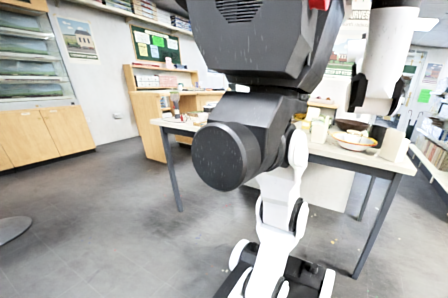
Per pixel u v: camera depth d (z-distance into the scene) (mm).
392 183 806
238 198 1853
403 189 2328
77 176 1954
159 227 1390
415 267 1236
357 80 393
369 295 1041
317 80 395
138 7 2684
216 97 2907
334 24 328
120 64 2923
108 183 1882
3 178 1770
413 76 4524
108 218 1411
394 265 1246
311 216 1689
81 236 1215
